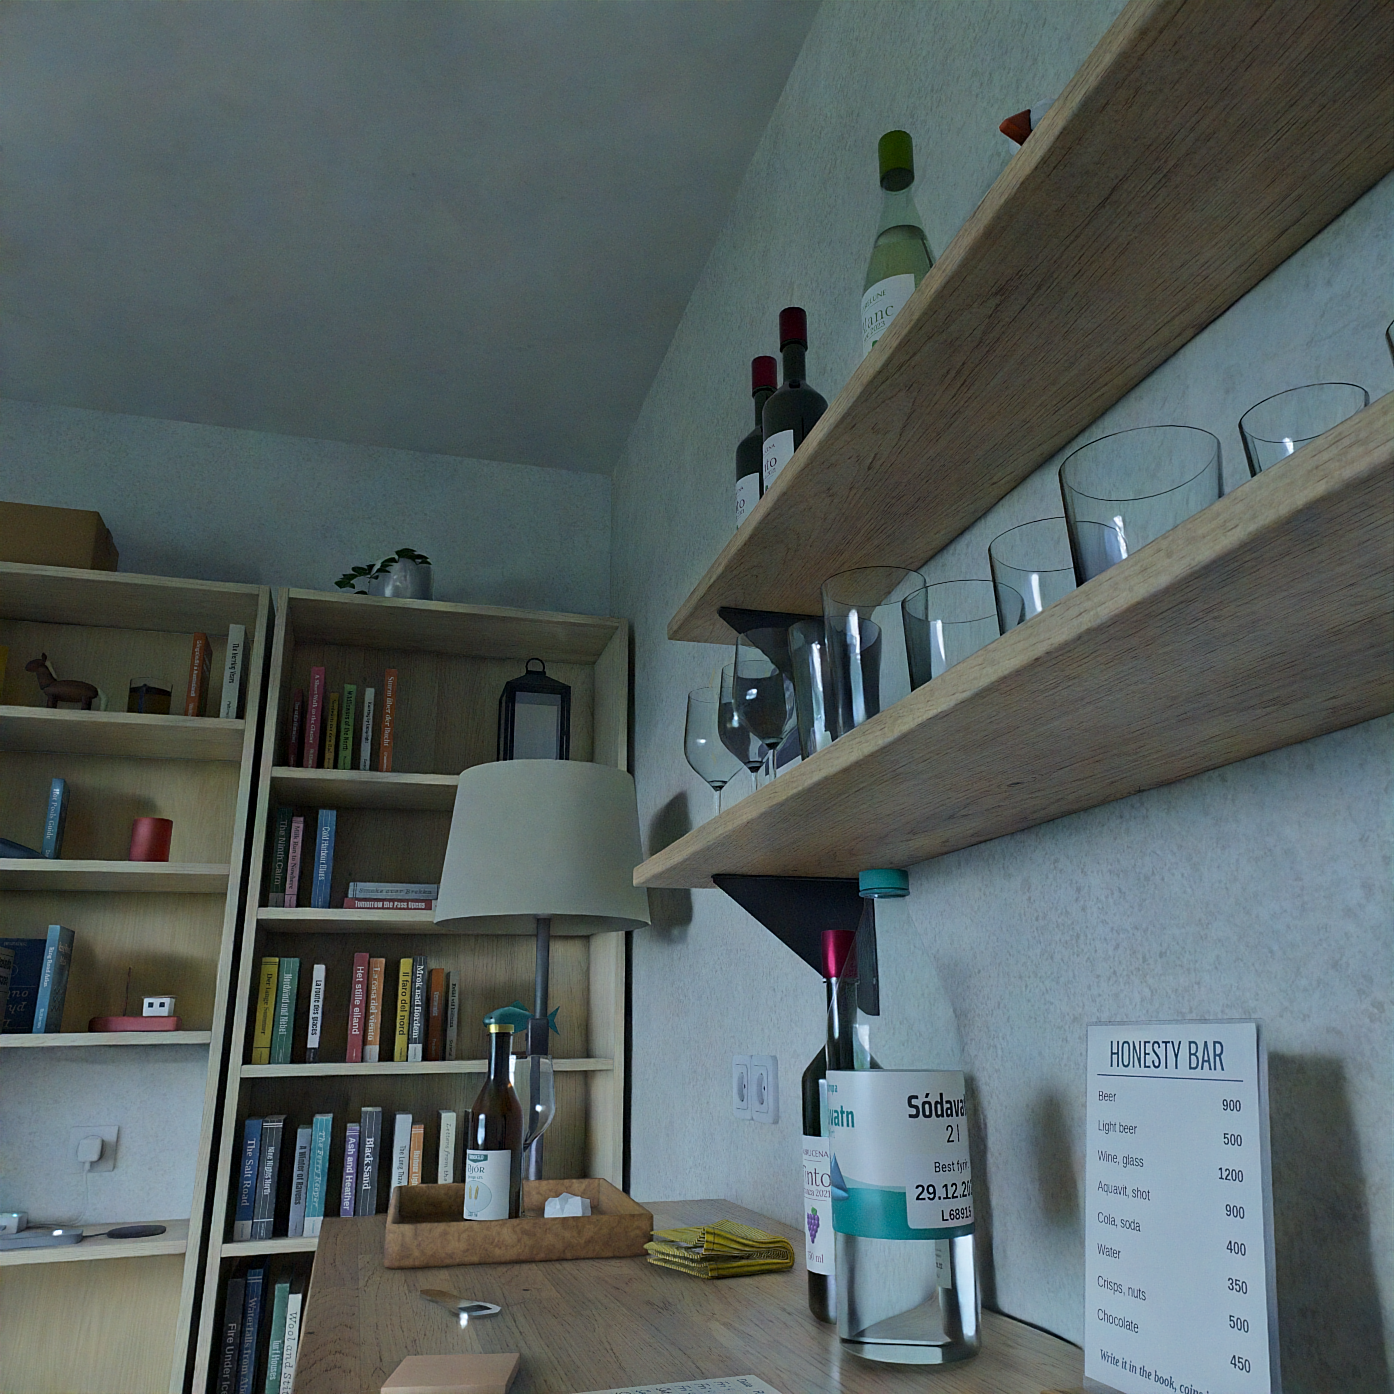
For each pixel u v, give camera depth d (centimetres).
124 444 268.6
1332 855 67.9
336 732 247.3
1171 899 80.9
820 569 121.8
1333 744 68.4
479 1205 126.0
